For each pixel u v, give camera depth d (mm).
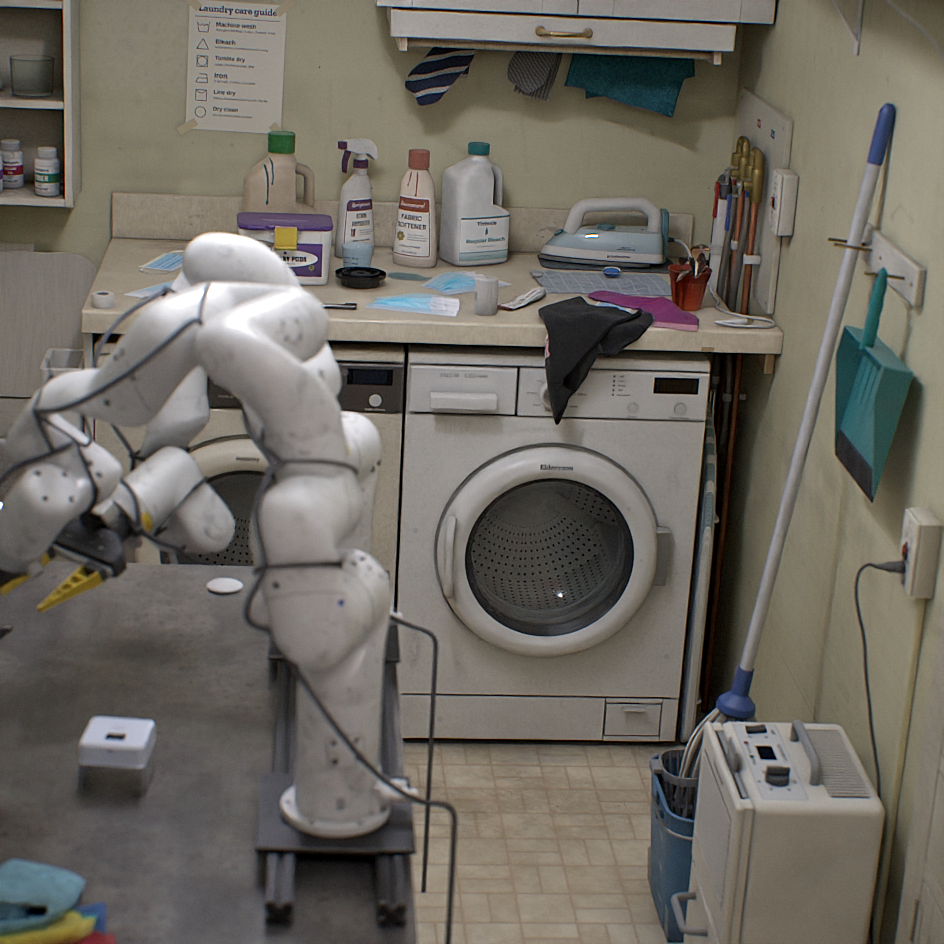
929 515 3045
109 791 2452
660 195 4565
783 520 3520
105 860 2298
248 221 4131
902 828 3168
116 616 2949
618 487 4072
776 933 3148
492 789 4111
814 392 3448
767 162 4129
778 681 3990
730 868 3108
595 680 4260
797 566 3865
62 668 2773
